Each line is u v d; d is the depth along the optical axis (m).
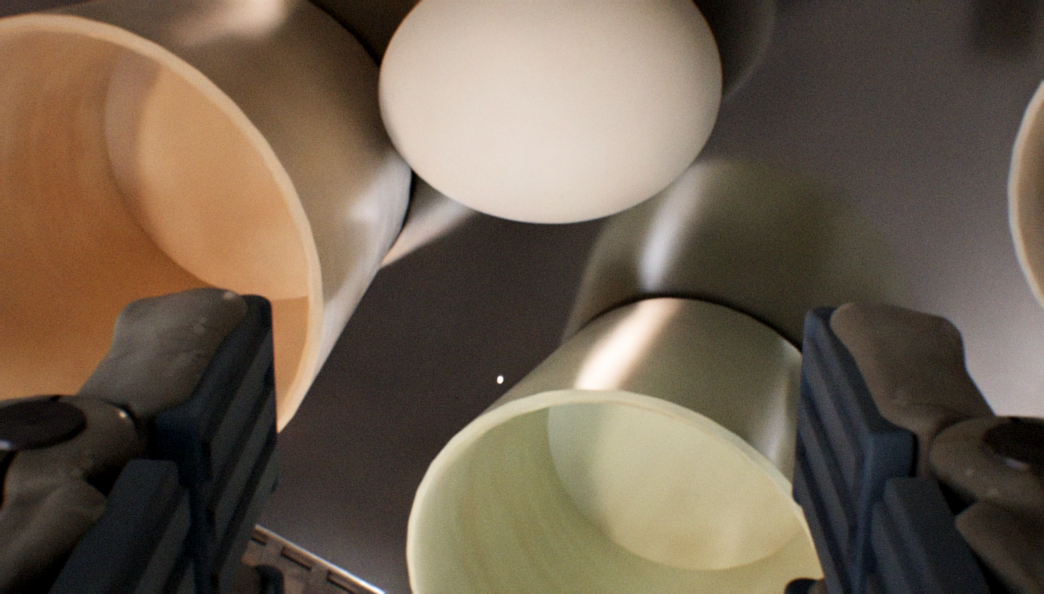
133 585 0.109
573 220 0.262
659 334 0.274
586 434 0.309
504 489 0.297
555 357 0.278
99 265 0.309
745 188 0.285
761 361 0.276
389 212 0.287
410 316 0.315
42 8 0.312
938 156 0.272
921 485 0.119
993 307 0.280
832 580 0.137
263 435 0.150
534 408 0.253
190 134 0.309
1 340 0.287
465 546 0.285
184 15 0.259
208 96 0.241
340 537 0.341
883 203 0.278
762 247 0.288
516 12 0.245
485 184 0.255
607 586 0.308
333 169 0.260
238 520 0.142
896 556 0.114
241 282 0.319
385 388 0.323
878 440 0.127
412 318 0.315
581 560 0.309
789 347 0.290
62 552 0.109
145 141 0.312
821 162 0.279
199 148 0.309
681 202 0.289
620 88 0.242
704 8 0.274
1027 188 0.224
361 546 0.341
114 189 0.317
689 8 0.251
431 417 0.323
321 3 0.295
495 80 0.245
